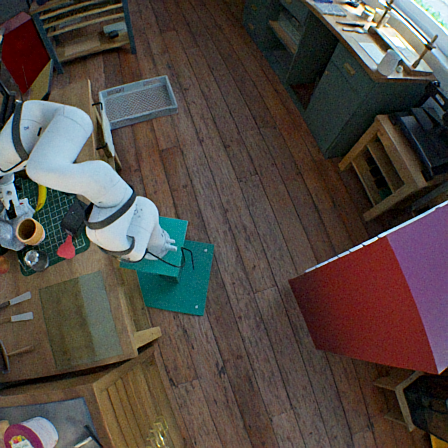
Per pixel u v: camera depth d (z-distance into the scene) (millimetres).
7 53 1607
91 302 829
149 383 1110
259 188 1916
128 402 768
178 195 1847
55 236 884
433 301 697
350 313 1086
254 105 2176
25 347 737
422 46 1306
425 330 666
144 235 681
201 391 1455
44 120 481
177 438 1155
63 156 449
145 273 1646
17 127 430
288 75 2077
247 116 2127
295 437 1388
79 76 2174
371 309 929
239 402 1449
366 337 1004
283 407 1453
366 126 1691
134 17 2553
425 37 1036
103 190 517
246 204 1867
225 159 1971
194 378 1478
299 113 2194
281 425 1412
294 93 2167
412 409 1209
